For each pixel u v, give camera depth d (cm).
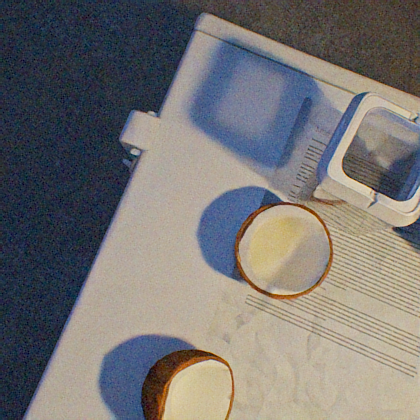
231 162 78.8
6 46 172.6
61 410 75.9
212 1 173.0
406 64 170.2
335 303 76.7
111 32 172.6
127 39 172.3
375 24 171.6
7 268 166.0
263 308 76.8
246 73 80.0
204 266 77.5
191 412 73.6
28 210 167.6
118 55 171.8
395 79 169.8
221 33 80.6
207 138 79.2
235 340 76.4
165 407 66.4
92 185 168.1
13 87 171.3
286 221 73.0
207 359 69.0
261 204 78.1
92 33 172.6
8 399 162.4
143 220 78.2
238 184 78.5
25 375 163.0
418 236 77.4
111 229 78.3
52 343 163.7
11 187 168.3
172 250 77.7
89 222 167.0
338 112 79.3
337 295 76.8
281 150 78.9
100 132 169.6
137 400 75.9
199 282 77.3
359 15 171.9
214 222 78.0
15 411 162.0
